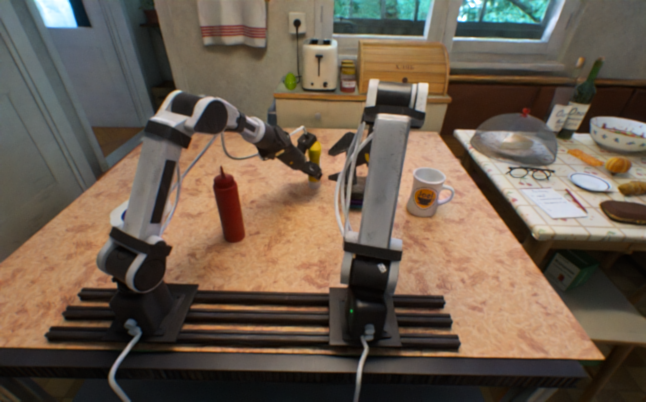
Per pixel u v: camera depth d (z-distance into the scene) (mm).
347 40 1587
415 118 454
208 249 760
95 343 558
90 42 2715
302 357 548
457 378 541
